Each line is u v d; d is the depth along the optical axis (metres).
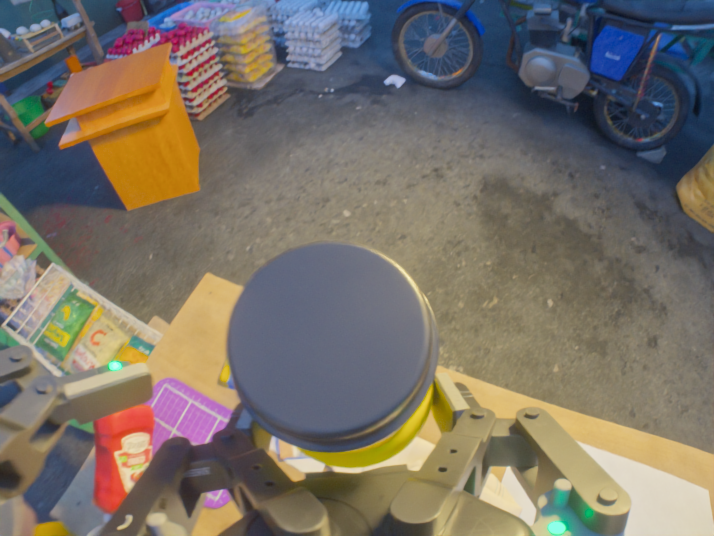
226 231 1.633
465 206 1.700
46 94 2.181
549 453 0.100
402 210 1.687
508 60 2.054
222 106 2.221
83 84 1.339
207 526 0.394
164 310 1.408
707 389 1.151
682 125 1.696
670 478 0.402
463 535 0.076
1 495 0.086
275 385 0.095
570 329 1.340
